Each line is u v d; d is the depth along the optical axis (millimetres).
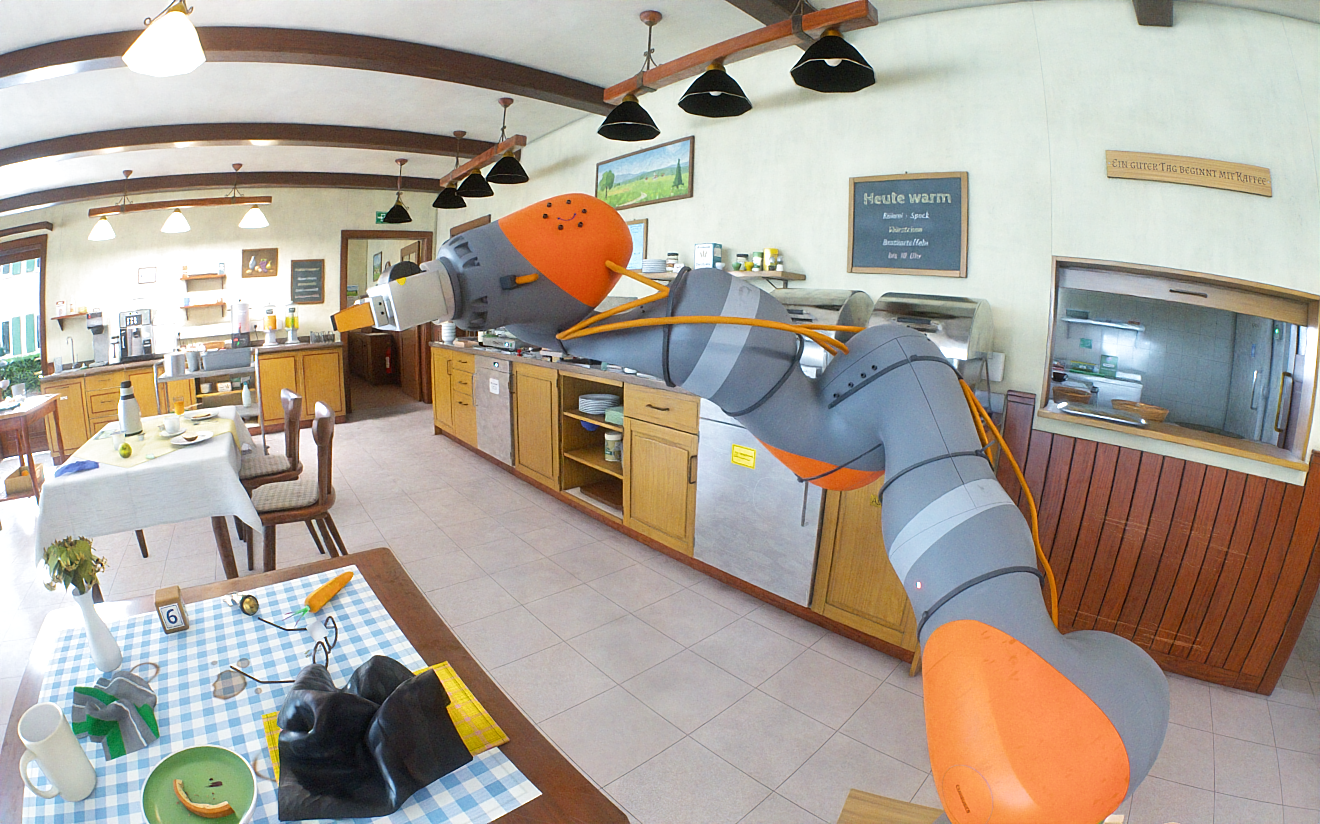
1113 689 262
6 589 1024
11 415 1486
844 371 573
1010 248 1814
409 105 3054
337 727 426
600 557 2620
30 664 304
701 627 2042
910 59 1935
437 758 455
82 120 1496
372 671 555
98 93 1349
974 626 348
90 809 193
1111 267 1566
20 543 1418
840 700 1587
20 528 1551
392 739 432
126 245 3308
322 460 1818
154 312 3520
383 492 3267
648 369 567
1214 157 1114
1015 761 257
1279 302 1104
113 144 1882
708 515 2292
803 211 2487
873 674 1714
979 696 306
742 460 2121
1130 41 1221
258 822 313
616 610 2142
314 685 477
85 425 2908
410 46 2158
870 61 2074
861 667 1761
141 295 3567
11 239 2076
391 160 4343
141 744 321
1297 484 1014
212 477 1393
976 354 1650
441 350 4471
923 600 421
